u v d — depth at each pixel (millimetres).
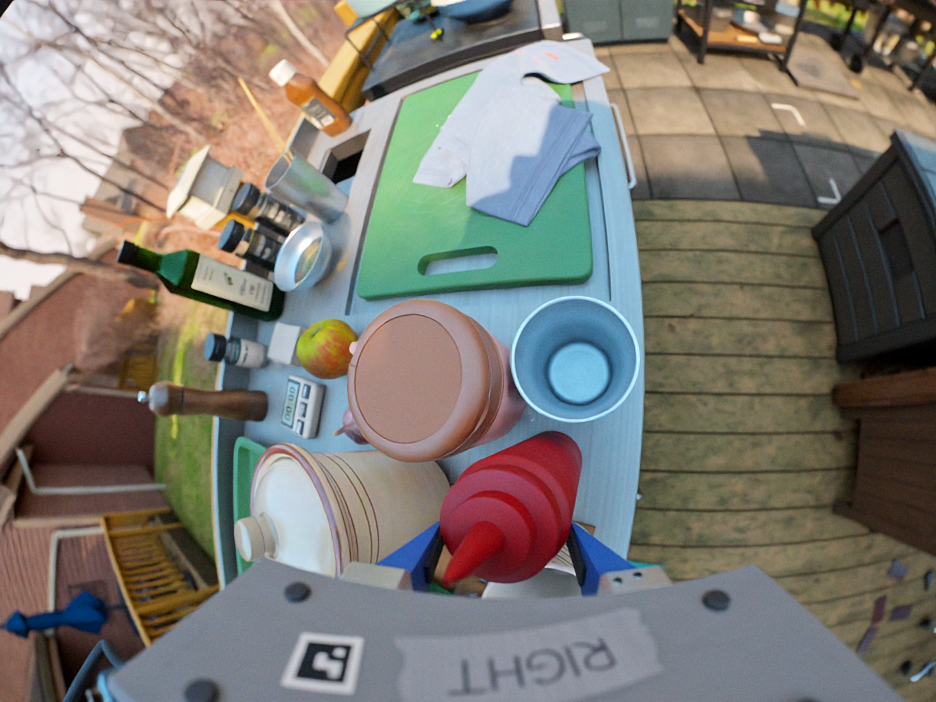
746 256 908
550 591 204
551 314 200
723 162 970
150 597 1631
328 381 378
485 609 53
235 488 399
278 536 151
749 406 847
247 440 396
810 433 725
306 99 399
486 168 307
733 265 928
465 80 383
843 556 546
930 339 280
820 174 755
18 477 1265
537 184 293
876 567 444
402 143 402
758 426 821
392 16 722
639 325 248
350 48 646
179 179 364
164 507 3222
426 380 169
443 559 276
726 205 955
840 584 517
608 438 244
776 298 843
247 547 135
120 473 3581
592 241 288
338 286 401
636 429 236
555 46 332
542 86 287
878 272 460
